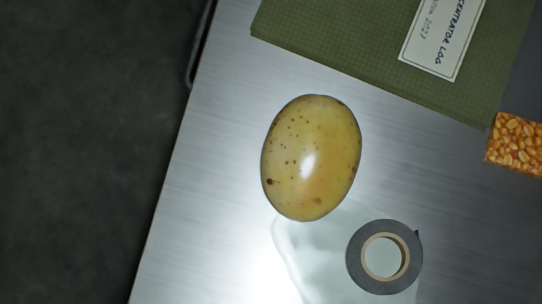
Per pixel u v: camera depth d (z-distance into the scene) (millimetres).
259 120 650
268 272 637
